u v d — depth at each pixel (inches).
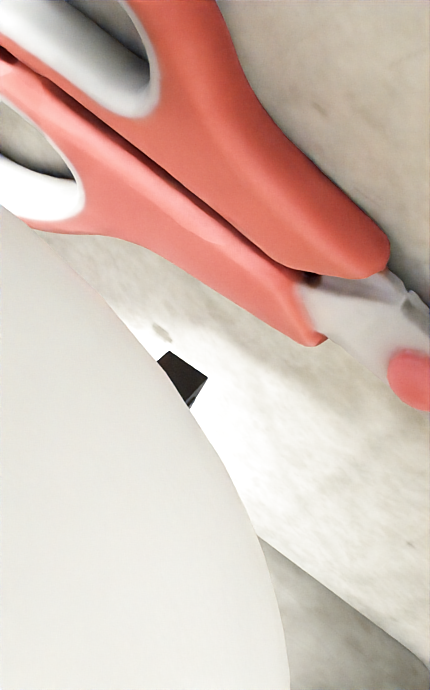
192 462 2.14
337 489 8.36
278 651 2.24
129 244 7.80
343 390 7.41
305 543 9.30
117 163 6.49
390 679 9.02
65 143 6.60
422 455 7.36
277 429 8.29
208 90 5.64
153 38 5.50
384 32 5.19
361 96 5.55
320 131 5.89
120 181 6.53
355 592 9.35
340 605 9.34
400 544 8.34
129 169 6.48
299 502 8.87
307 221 5.84
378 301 6.05
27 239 2.22
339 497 8.42
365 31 5.26
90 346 2.05
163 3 5.37
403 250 6.12
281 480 8.80
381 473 7.82
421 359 6.06
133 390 2.08
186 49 5.48
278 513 9.23
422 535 8.05
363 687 8.93
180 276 7.68
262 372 7.88
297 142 6.05
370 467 7.86
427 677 9.20
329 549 9.10
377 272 6.00
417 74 5.24
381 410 7.30
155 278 7.90
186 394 3.34
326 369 7.36
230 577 2.06
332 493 8.44
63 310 2.07
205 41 5.52
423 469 7.47
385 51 5.26
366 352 6.39
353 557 8.94
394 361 6.17
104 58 6.15
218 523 2.11
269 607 2.24
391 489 7.89
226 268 6.46
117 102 6.06
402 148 5.61
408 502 7.87
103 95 6.09
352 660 9.04
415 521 7.98
